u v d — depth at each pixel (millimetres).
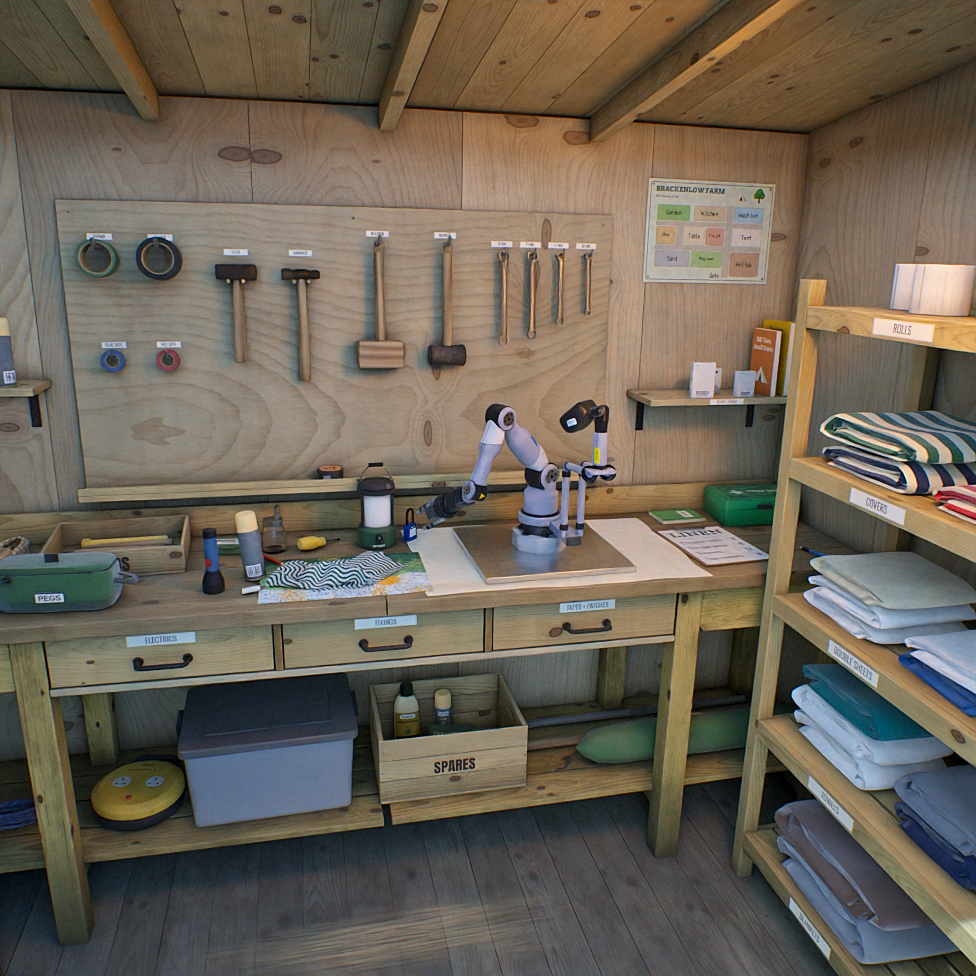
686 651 2207
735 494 2577
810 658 2591
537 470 2180
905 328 1572
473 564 2170
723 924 2140
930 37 1721
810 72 1947
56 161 2041
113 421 2225
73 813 1970
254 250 2192
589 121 2315
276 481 2283
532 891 2245
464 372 2413
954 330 1452
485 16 1620
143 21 1615
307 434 2356
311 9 1577
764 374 2507
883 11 1592
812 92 2097
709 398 2429
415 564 2163
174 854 2350
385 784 2247
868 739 1871
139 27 1644
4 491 2221
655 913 2174
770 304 2594
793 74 1962
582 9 1589
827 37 1728
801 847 2047
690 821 2544
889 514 1640
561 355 2467
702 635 2872
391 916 2148
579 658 2782
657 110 2256
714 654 2906
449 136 2241
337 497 2440
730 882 2288
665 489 2660
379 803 2268
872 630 1813
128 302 2155
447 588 2019
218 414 2284
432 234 2287
